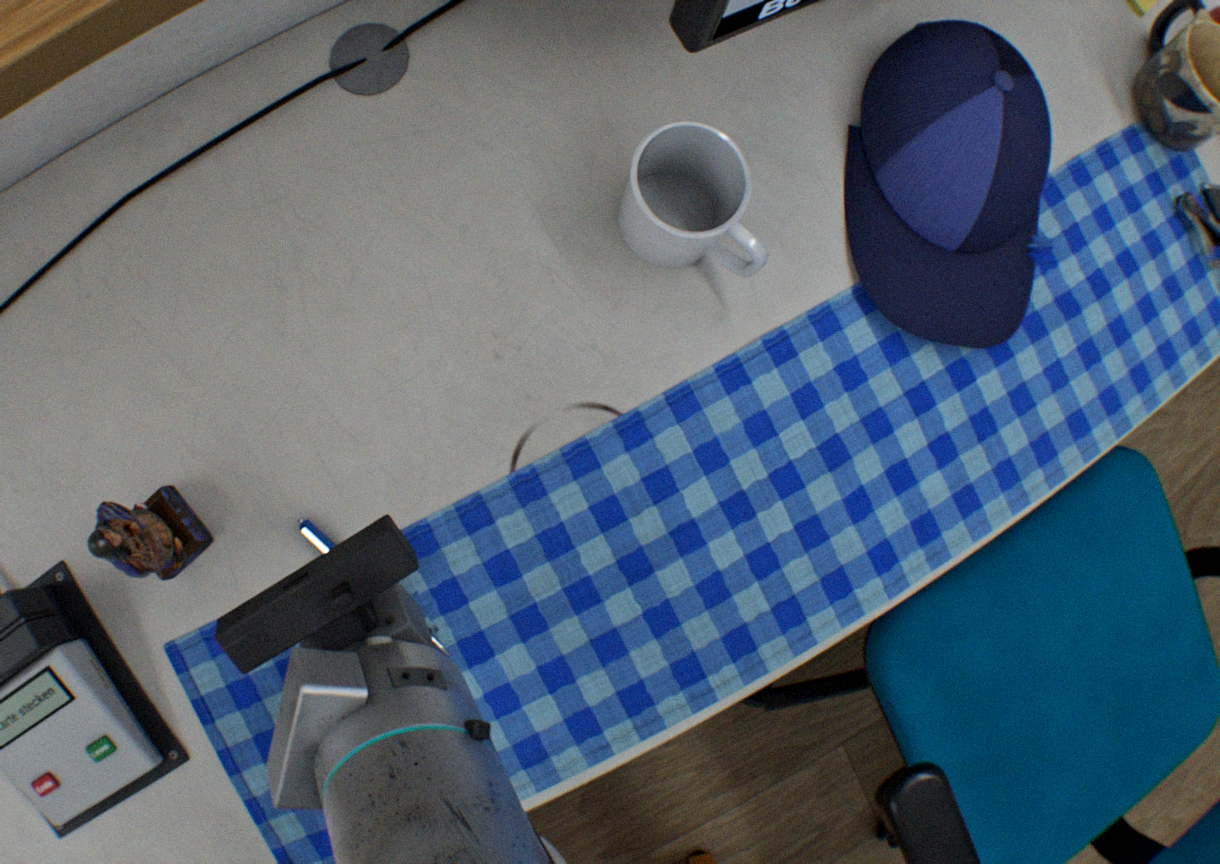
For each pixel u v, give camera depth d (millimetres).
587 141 723
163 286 707
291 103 728
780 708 1288
